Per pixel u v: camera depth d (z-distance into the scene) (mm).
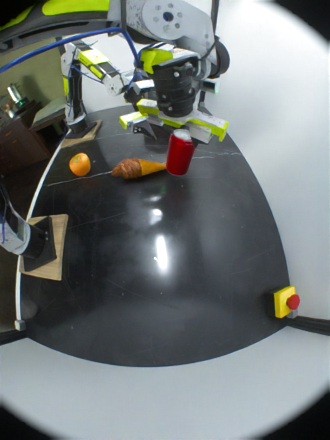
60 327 223
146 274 293
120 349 211
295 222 251
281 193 299
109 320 244
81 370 143
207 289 273
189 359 196
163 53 76
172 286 280
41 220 322
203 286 276
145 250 317
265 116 276
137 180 406
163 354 206
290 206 268
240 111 389
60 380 91
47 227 312
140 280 287
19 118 828
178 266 299
